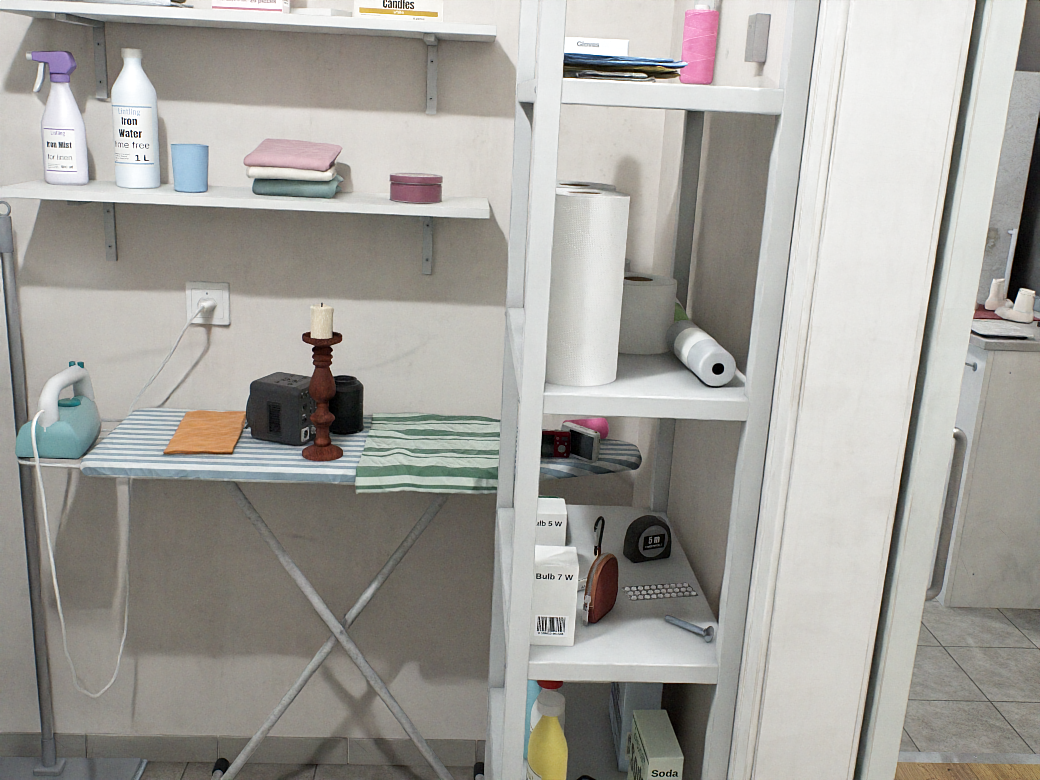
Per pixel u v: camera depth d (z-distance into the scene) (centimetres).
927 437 120.0
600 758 173.4
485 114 207.0
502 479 181.6
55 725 240.0
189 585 231.9
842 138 110.7
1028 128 456.0
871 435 120.0
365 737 244.3
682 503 179.7
